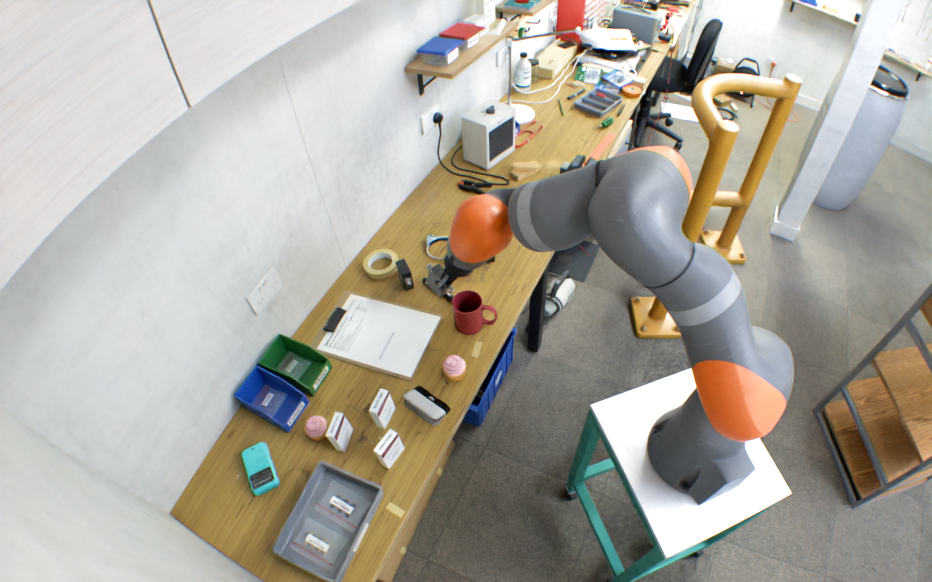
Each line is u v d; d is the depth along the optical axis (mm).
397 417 1242
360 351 1342
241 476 1143
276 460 1170
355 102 1232
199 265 961
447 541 1800
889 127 2269
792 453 1992
